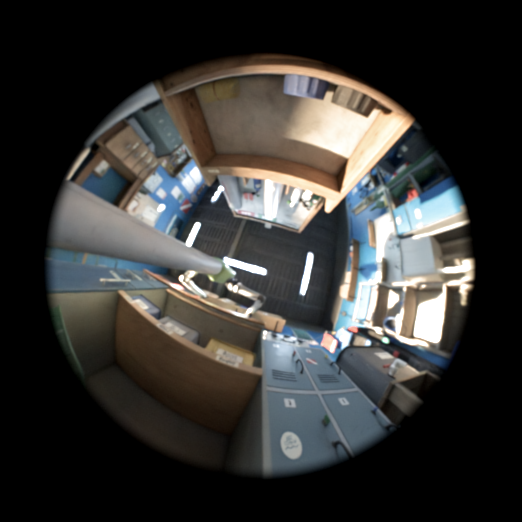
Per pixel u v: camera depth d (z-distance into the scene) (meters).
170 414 0.188
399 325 0.599
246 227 3.245
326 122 0.255
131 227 0.165
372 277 1.452
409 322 0.577
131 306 0.294
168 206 2.124
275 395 0.251
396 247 0.945
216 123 0.362
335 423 0.124
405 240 0.656
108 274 0.347
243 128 0.394
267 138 0.441
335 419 0.138
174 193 2.116
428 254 0.406
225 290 2.927
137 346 0.272
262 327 0.661
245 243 3.274
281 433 0.115
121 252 0.157
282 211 1.210
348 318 1.733
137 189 0.979
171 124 0.779
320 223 3.366
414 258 0.544
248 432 0.118
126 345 0.268
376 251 1.455
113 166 0.587
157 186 1.494
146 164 0.903
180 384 0.247
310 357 0.540
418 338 0.446
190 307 0.689
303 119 0.280
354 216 2.242
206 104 0.240
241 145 0.519
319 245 3.222
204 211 3.500
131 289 0.391
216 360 0.264
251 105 0.255
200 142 0.422
